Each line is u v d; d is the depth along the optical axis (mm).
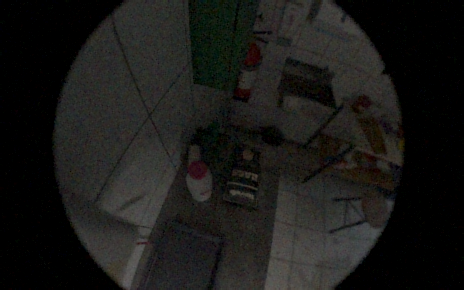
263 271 422
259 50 971
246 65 1023
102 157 209
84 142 172
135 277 376
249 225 489
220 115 1213
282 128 1656
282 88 954
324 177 1608
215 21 321
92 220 88
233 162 552
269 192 552
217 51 380
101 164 210
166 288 371
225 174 571
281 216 1362
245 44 455
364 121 1026
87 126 171
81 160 173
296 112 1032
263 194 547
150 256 396
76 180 169
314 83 1059
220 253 435
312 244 1253
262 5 827
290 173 1595
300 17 762
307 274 1122
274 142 1673
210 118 880
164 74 312
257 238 471
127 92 226
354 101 1138
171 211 487
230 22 316
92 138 184
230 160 603
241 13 296
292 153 1726
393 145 946
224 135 662
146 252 417
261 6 833
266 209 520
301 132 1627
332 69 1017
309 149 1779
